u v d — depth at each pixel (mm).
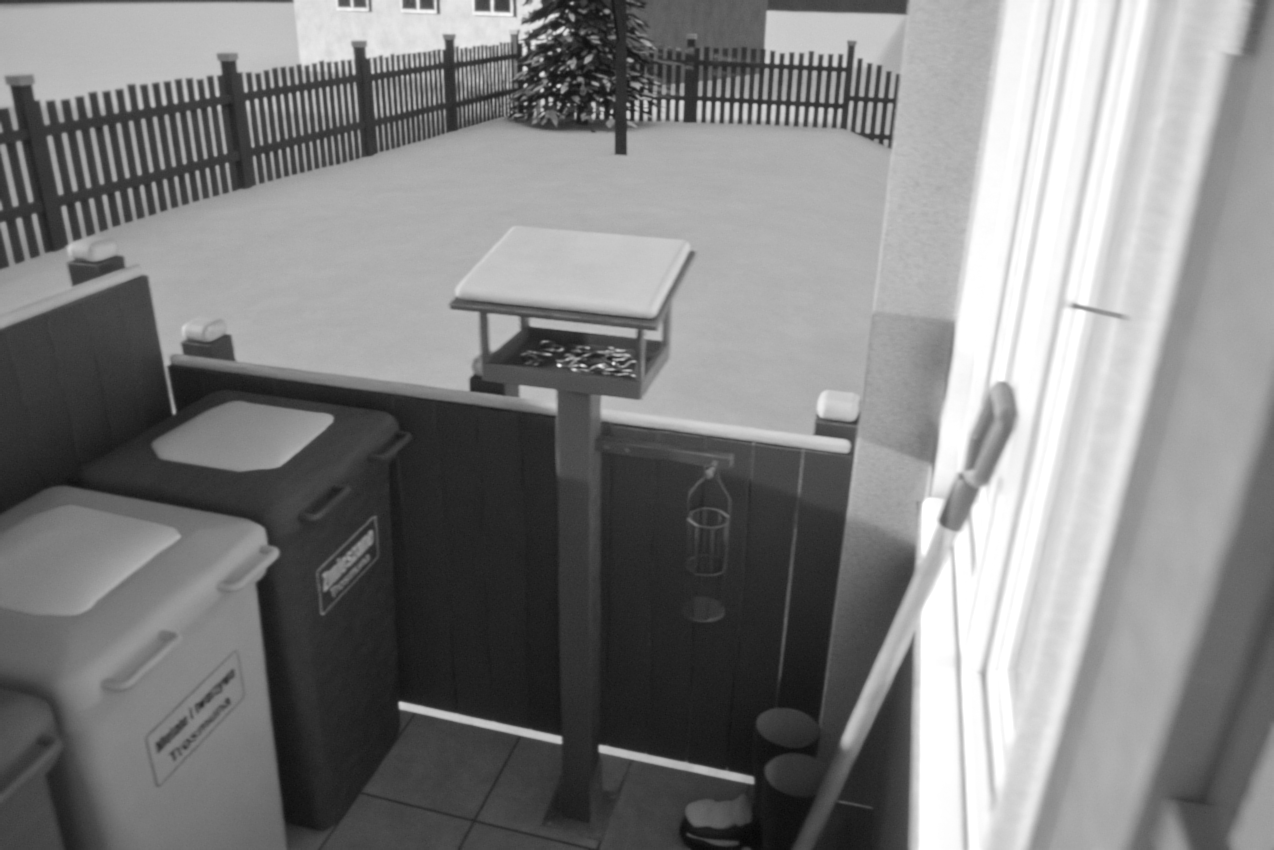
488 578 2329
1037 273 1107
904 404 1888
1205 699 395
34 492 1997
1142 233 526
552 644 2358
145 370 2273
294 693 1975
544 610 2323
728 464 1801
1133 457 504
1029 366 1092
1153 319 485
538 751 2452
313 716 2021
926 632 1408
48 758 1217
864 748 2236
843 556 2054
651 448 1831
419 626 2450
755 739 2041
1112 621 506
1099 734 501
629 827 2233
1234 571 371
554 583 2283
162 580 1526
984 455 1135
